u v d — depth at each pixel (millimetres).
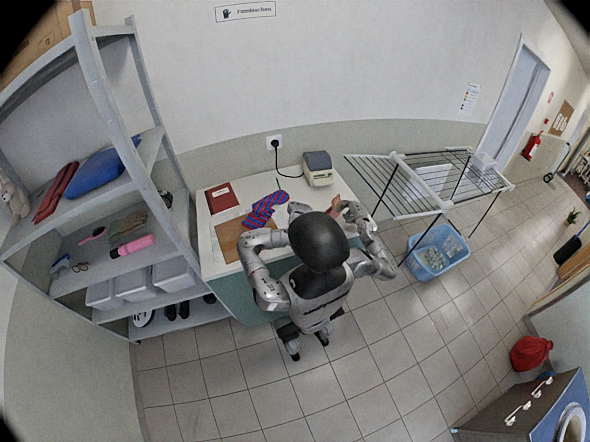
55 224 463
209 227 981
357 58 841
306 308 574
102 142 686
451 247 2053
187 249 850
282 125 1038
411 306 1693
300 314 595
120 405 913
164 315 1384
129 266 786
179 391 1249
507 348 1397
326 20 652
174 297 1129
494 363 1338
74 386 624
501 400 1012
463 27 716
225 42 619
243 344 1506
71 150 611
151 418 1084
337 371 1409
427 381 1329
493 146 2225
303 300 559
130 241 808
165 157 914
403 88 1042
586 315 833
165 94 687
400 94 1073
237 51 669
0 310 314
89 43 196
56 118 462
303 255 444
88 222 930
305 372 1404
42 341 531
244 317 1316
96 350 941
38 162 521
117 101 596
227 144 1009
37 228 427
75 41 168
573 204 2910
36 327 521
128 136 447
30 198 547
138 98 639
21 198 424
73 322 823
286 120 1022
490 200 2568
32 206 506
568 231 2332
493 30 709
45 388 422
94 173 492
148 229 908
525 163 2432
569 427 410
